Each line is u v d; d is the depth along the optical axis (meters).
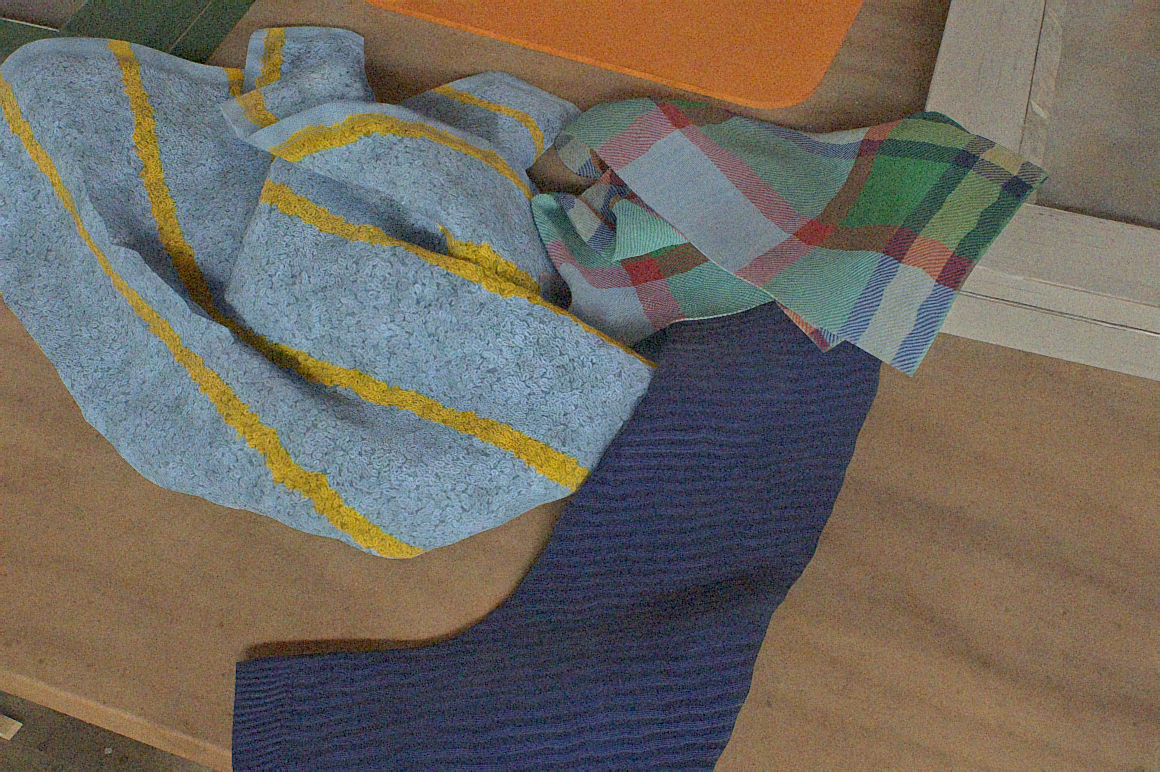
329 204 0.436
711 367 0.415
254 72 0.530
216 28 0.558
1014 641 0.382
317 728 0.361
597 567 0.393
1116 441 0.427
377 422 0.401
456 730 0.355
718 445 0.411
